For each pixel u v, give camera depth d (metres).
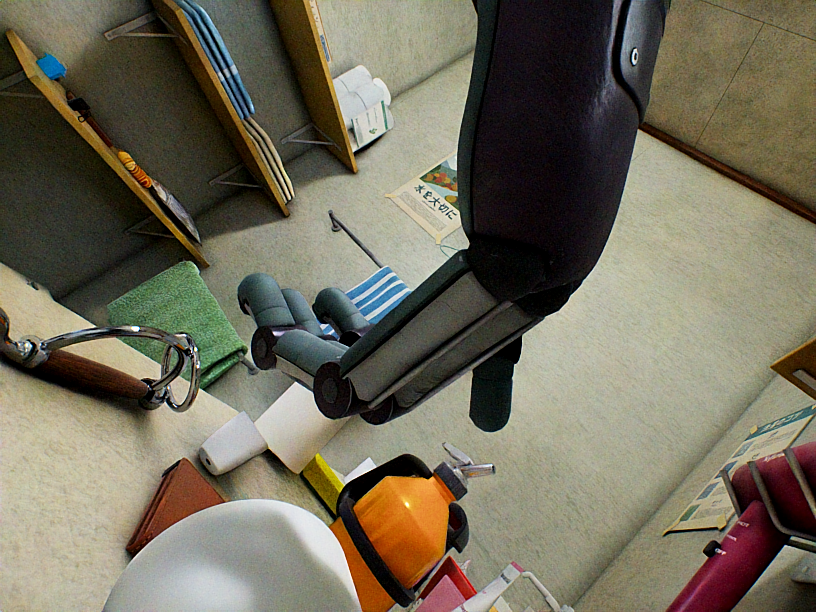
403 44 1.768
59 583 0.163
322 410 0.113
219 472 0.337
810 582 0.394
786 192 1.388
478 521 1.038
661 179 1.514
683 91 1.460
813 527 0.371
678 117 1.527
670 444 1.077
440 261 1.439
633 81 0.082
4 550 0.152
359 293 1.303
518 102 0.076
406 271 1.434
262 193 1.699
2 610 0.138
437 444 1.140
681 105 1.494
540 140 0.076
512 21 0.076
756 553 0.384
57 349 0.240
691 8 1.298
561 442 1.108
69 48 1.125
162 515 0.228
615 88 0.080
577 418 1.134
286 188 1.556
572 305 1.303
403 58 1.812
